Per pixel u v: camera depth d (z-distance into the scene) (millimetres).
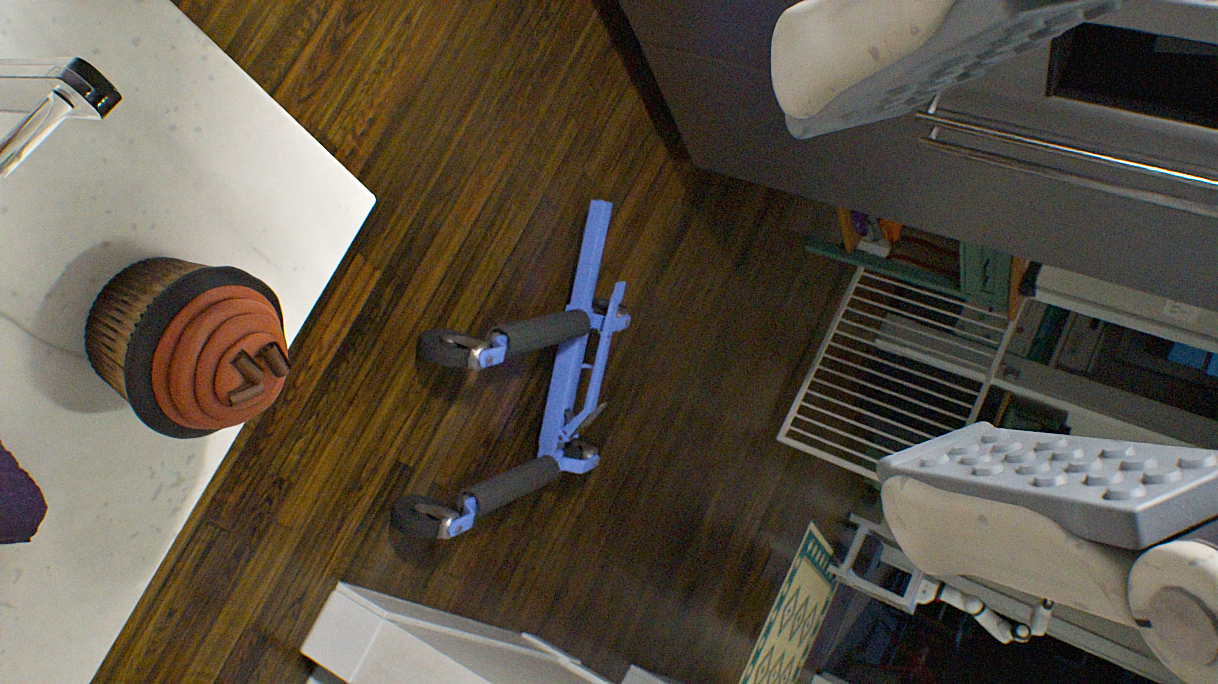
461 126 1895
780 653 6214
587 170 2338
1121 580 81
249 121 380
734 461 4078
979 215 2152
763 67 2019
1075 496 84
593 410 2428
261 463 1740
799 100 103
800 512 5400
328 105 1597
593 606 3292
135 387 334
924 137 1891
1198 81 1608
